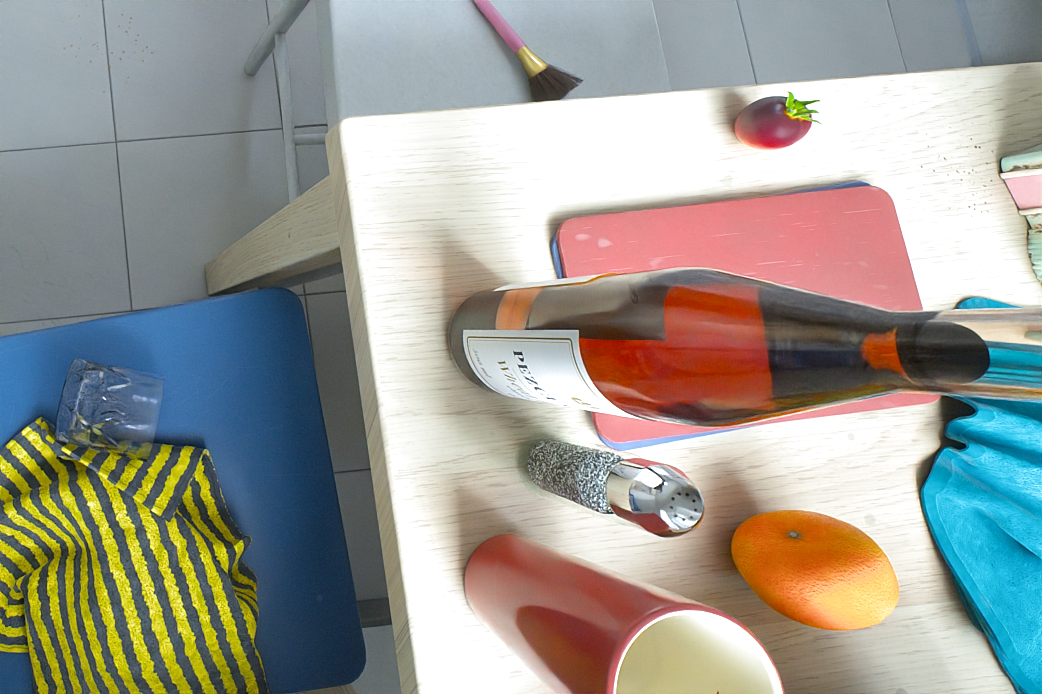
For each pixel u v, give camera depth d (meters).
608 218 0.383
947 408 0.383
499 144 0.396
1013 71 0.414
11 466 0.630
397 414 0.371
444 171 0.392
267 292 0.666
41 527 0.606
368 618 0.993
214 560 0.563
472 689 0.352
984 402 0.377
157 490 0.587
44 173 1.140
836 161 0.402
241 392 0.651
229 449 0.643
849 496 0.374
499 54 0.711
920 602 0.367
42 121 1.153
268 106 1.172
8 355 0.648
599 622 0.259
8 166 1.140
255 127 1.165
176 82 1.172
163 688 0.553
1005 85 0.413
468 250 0.386
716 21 1.225
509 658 0.355
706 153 0.400
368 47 0.707
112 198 1.138
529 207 0.391
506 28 0.698
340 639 0.622
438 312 0.380
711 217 0.386
